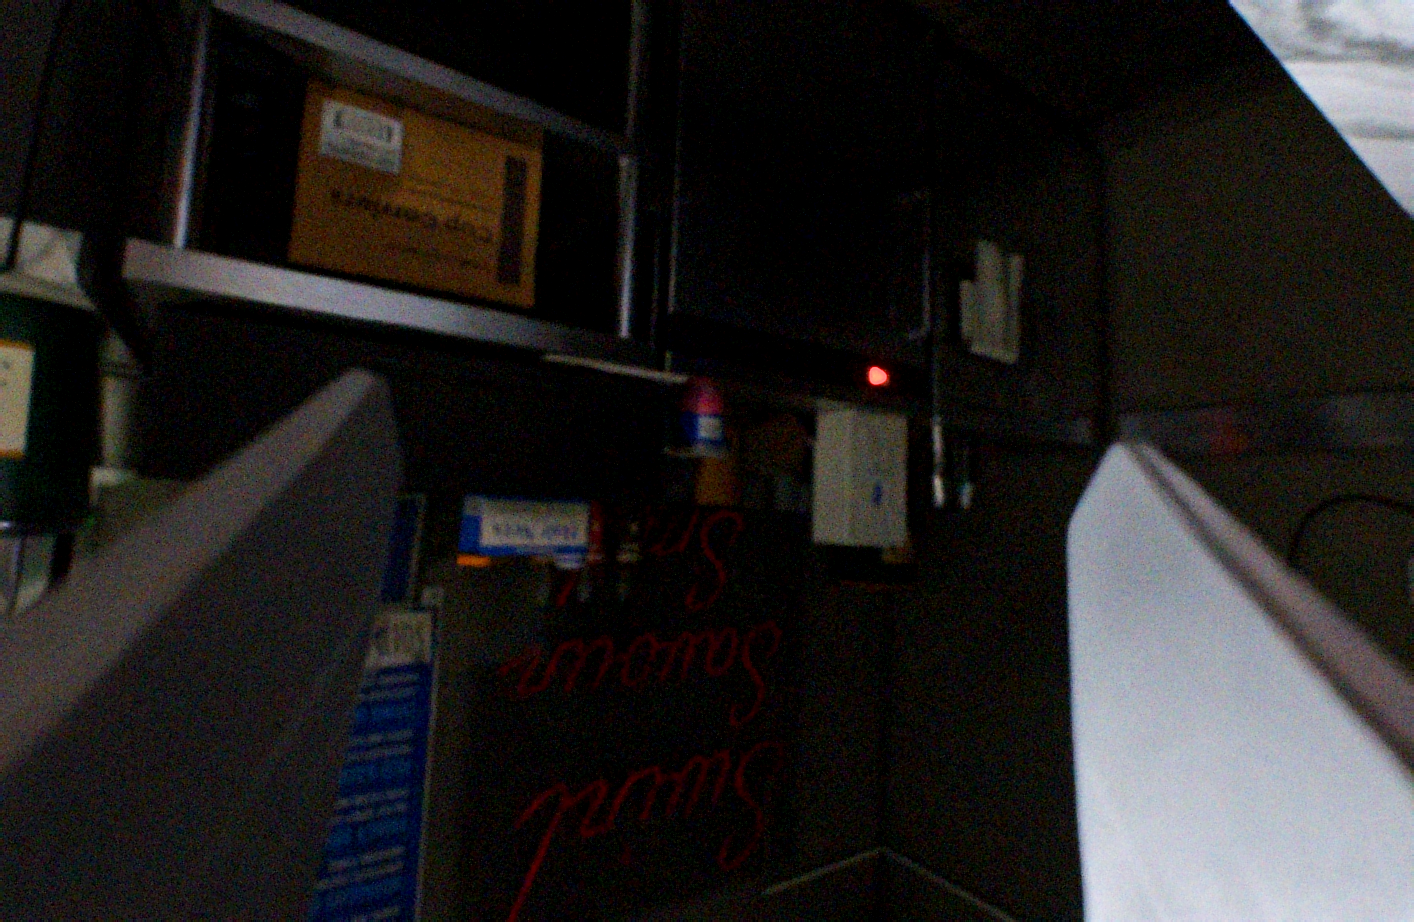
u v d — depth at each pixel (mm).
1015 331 1421
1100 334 1736
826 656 2093
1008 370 1487
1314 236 1422
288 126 938
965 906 1935
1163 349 1639
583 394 937
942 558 2099
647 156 1002
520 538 957
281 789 54
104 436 1064
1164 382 1631
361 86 838
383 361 762
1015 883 1822
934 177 1383
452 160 905
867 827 2154
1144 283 1688
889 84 1310
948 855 1993
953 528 2076
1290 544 1410
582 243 1290
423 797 1412
